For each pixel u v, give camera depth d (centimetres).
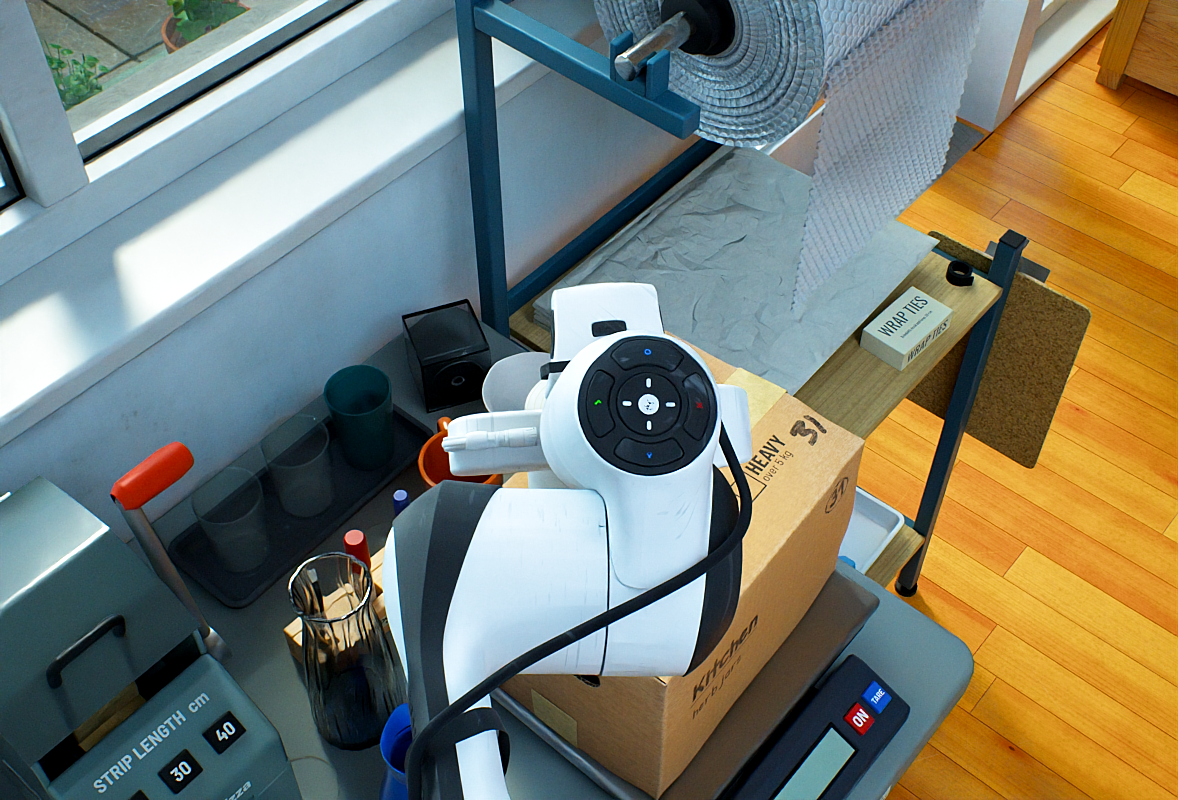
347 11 150.0
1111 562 231.5
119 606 109.4
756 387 122.1
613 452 67.3
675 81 135.5
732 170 183.2
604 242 179.2
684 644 70.8
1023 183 293.4
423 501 71.9
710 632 71.2
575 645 70.4
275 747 113.8
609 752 116.8
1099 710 214.0
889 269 171.1
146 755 109.1
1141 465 244.8
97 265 131.4
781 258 172.3
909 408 252.8
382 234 153.5
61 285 129.6
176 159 137.9
